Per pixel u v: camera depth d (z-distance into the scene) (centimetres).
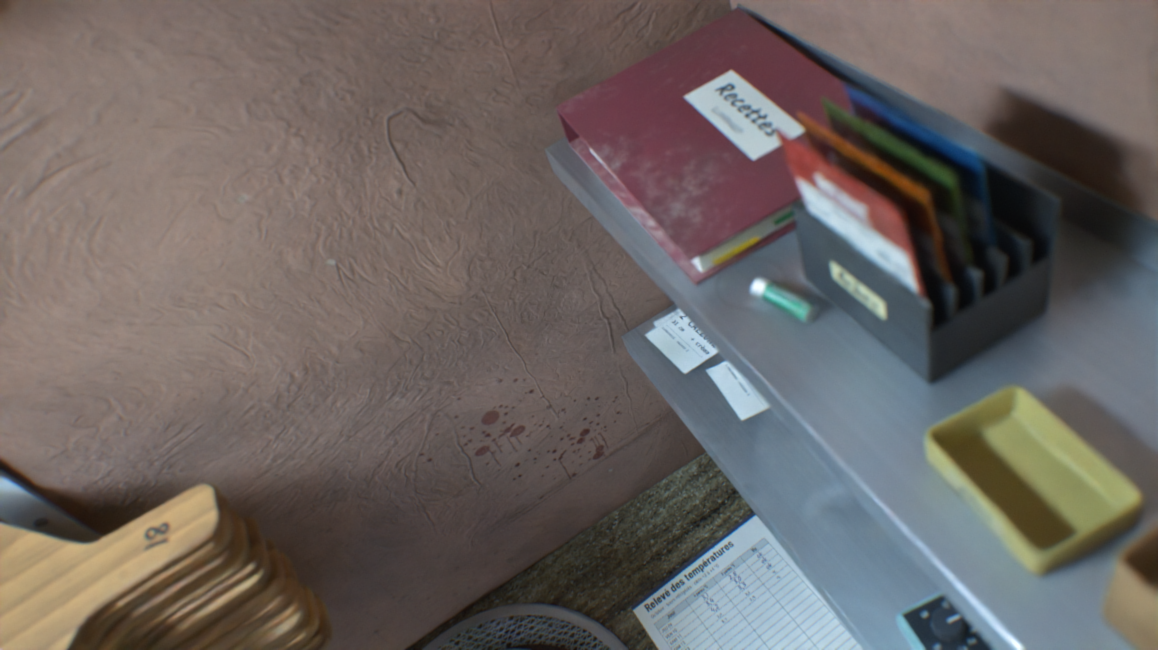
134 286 73.3
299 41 68.1
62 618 60.7
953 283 50.6
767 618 107.2
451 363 94.2
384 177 77.9
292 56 68.5
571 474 115.2
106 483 82.9
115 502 84.6
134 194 69.1
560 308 97.1
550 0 75.7
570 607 116.1
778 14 77.5
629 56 82.6
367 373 89.6
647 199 67.3
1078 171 55.2
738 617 108.3
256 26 66.2
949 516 46.9
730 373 93.5
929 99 64.6
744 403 90.2
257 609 68.8
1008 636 42.2
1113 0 46.6
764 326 59.4
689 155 69.3
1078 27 49.4
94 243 69.9
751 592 109.9
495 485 109.2
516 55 77.2
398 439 97.0
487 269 89.2
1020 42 53.8
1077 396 49.5
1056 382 50.5
